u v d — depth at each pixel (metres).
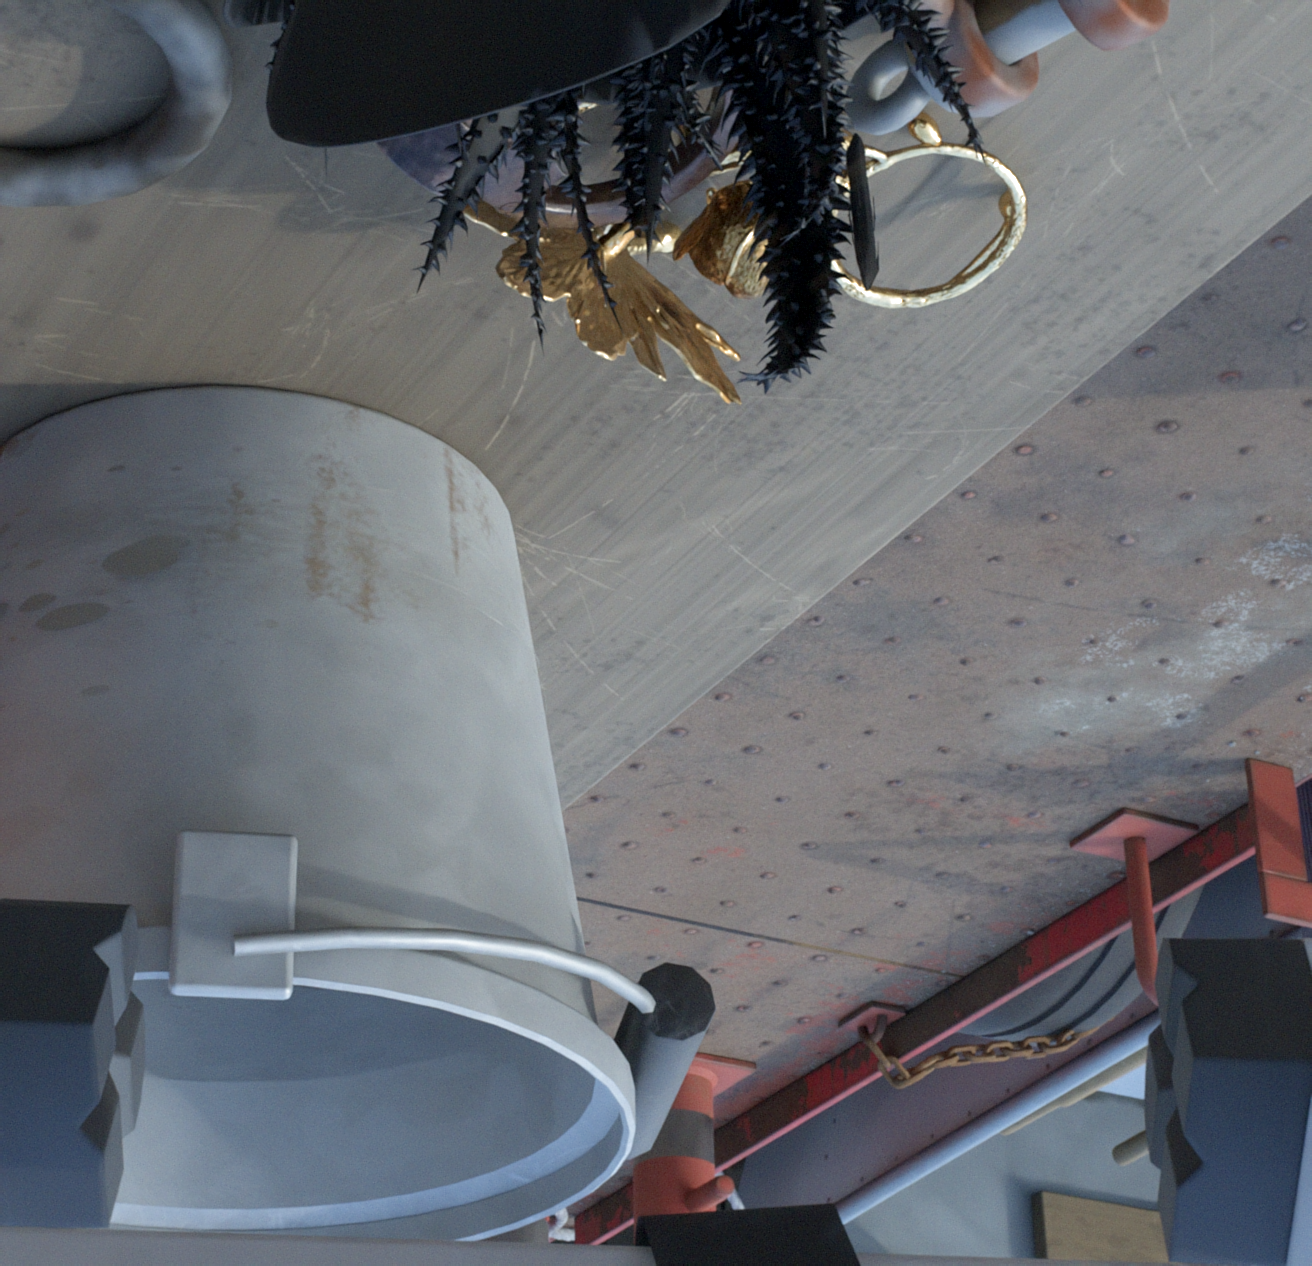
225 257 0.808
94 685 0.801
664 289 0.774
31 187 0.760
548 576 0.951
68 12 0.725
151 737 0.788
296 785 0.784
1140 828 3.129
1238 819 3.104
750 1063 3.673
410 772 0.802
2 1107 0.223
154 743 0.787
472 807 0.811
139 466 0.842
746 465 0.898
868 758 3.005
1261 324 2.387
